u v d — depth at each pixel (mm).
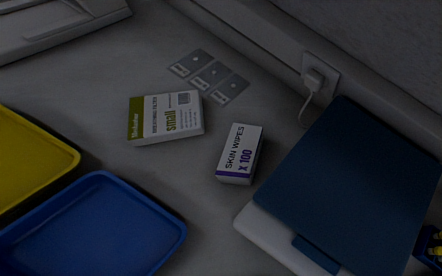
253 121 629
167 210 496
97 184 485
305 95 689
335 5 456
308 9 497
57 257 433
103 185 488
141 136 515
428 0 365
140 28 669
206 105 616
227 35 683
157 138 532
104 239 454
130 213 478
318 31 524
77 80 569
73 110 540
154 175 518
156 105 552
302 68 534
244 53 703
